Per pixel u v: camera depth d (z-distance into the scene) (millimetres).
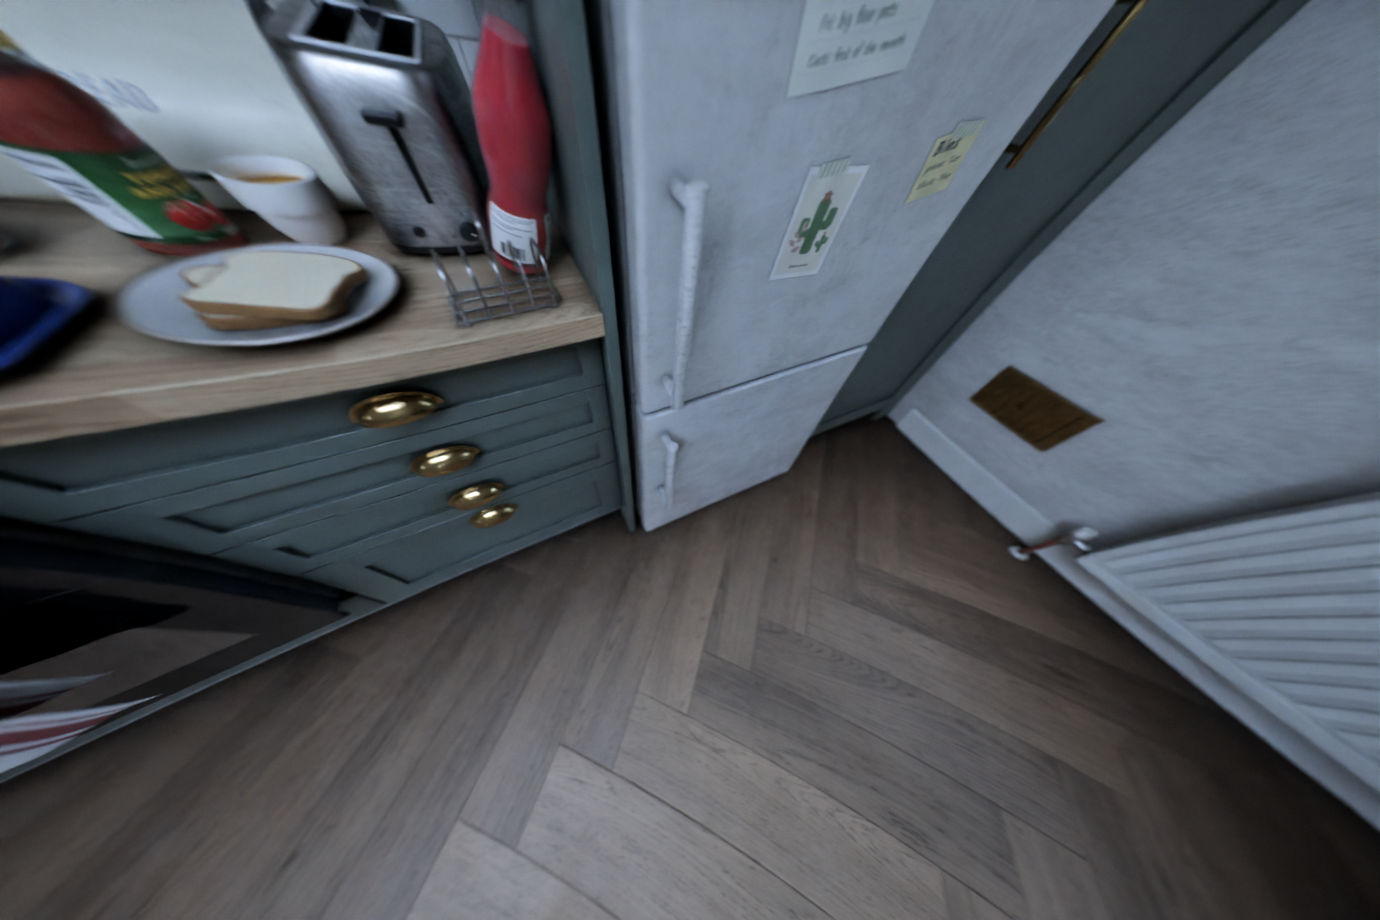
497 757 895
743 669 1020
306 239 531
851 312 733
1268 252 847
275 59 425
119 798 882
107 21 502
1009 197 788
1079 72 571
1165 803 988
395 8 668
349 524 676
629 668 1001
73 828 867
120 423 392
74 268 465
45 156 425
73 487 470
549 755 899
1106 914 882
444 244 546
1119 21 543
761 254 515
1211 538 942
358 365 424
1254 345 883
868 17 369
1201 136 869
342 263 476
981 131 538
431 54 477
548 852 826
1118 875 913
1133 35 631
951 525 1343
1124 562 1062
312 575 726
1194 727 1081
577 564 1151
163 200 463
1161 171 908
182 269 444
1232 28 723
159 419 399
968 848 892
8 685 532
